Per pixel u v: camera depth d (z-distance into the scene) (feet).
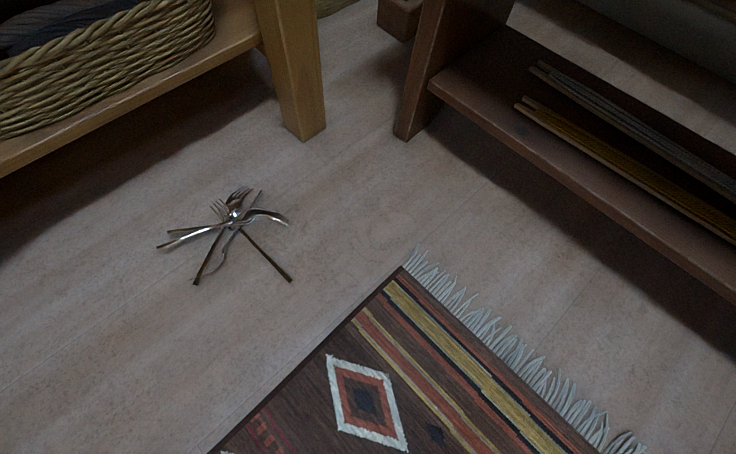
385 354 1.627
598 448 1.485
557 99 1.761
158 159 2.120
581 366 1.642
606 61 2.644
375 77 2.497
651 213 1.468
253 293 1.759
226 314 1.708
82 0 1.585
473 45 1.940
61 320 1.674
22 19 1.500
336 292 1.773
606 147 1.574
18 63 1.153
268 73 2.487
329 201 2.017
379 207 2.007
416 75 1.795
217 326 1.681
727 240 1.392
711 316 1.768
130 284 1.763
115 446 1.450
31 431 1.466
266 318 1.704
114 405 1.518
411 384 1.571
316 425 1.488
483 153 2.208
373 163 2.149
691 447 1.503
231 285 1.775
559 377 1.602
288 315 1.714
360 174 2.109
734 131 2.351
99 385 1.552
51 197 1.980
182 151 2.152
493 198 2.056
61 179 2.036
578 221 2.000
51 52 1.193
